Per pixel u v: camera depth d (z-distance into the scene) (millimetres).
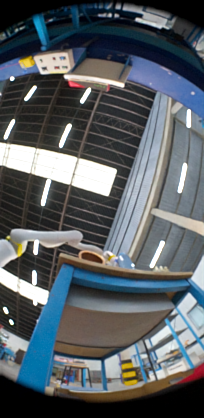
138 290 303
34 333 81
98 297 275
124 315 242
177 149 5135
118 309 240
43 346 64
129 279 337
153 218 5391
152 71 433
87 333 247
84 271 323
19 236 407
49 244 556
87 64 418
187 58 401
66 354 423
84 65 418
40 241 508
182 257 5713
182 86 450
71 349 420
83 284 287
